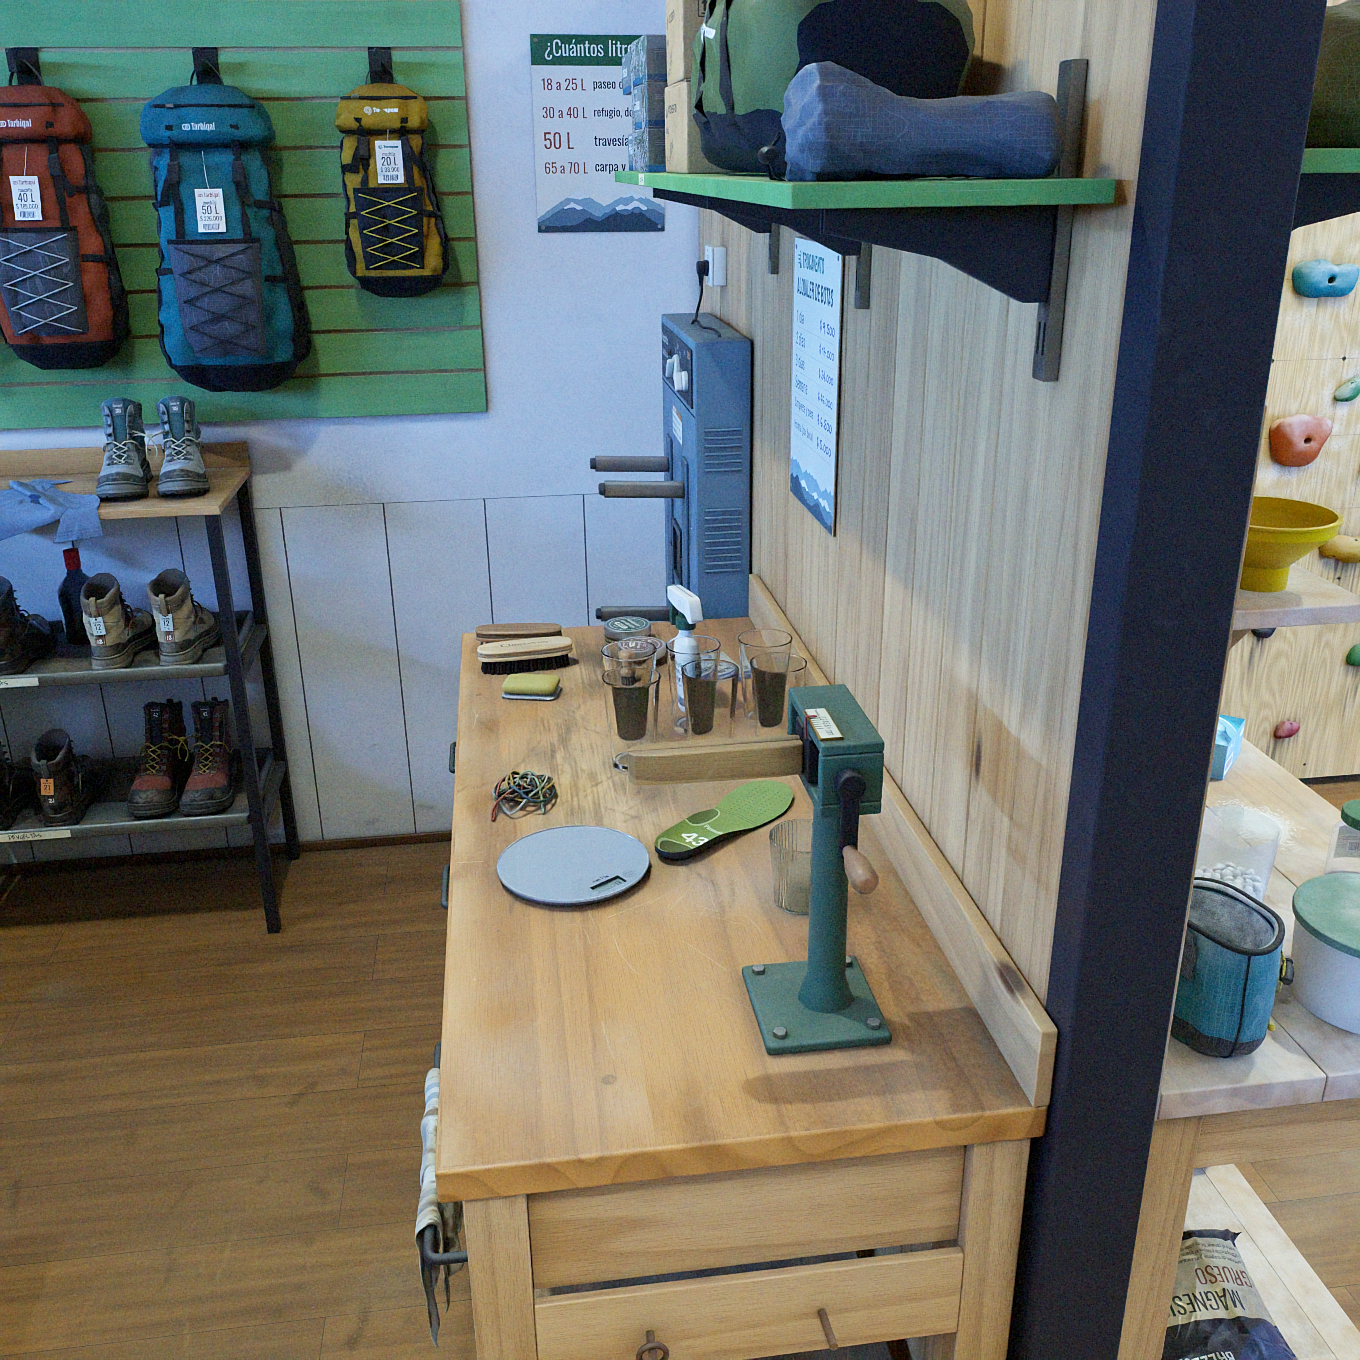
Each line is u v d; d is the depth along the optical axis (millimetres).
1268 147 943
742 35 1219
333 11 2818
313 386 3099
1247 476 1037
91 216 2776
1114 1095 1257
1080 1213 1309
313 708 3416
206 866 3488
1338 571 3592
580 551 3361
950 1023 1400
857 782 1223
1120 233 1027
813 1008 1400
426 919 3232
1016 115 1018
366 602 3331
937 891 1531
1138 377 1013
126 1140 2511
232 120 2734
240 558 3245
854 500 1863
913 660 1633
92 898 3342
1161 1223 1386
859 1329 1367
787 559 2340
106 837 3468
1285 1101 1319
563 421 3232
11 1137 2522
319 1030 2823
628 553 3381
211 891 3368
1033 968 1303
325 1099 2614
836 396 1904
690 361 2546
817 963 1388
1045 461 1202
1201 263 968
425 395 3143
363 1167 2436
